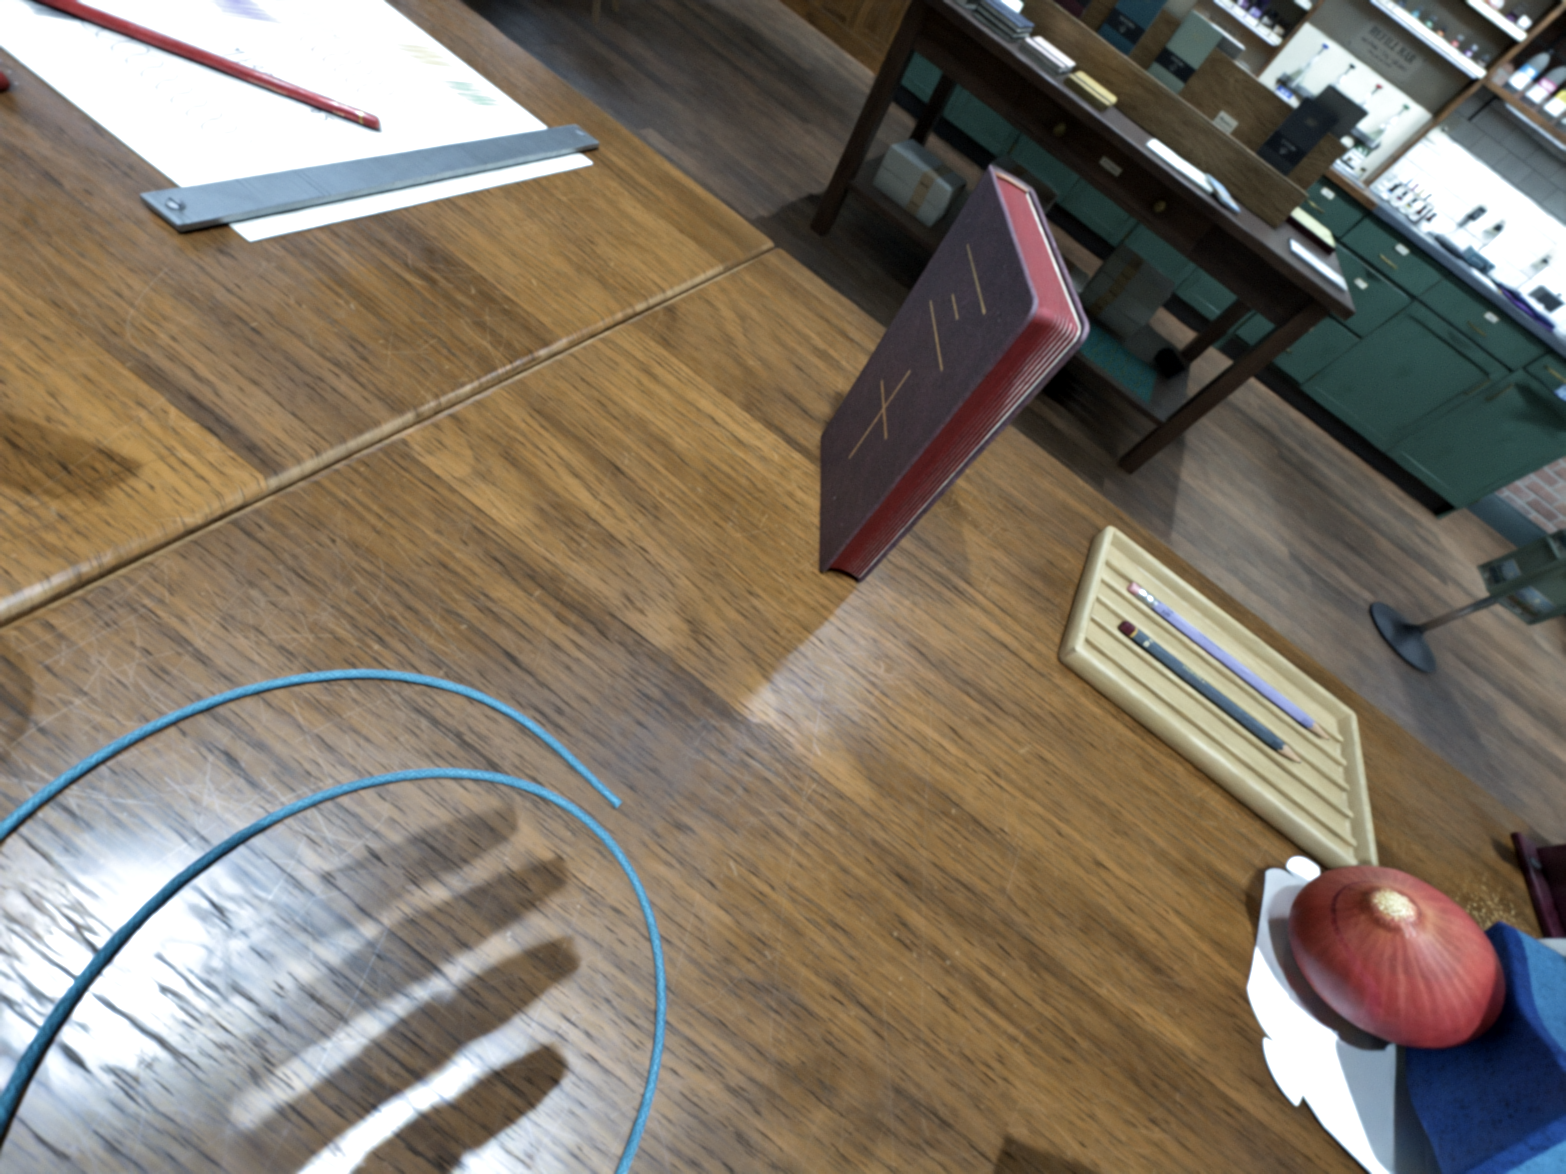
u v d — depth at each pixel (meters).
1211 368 3.592
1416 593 3.033
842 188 2.369
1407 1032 0.259
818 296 0.467
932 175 2.329
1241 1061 0.269
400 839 0.193
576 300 0.357
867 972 0.227
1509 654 3.096
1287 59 3.356
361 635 0.220
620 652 0.255
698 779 0.240
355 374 0.274
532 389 0.310
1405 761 0.451
